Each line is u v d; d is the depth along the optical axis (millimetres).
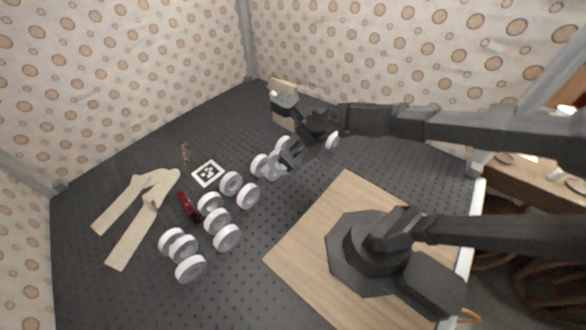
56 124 578
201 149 742
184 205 502
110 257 458
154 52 718
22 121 506
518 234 148
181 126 871
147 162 719
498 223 173
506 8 346
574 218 126
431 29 468
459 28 424
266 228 503
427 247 409
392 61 596
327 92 874
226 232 427
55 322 354
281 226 504
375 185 565
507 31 365
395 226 291
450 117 170
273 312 367
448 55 475
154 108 830
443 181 547
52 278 423
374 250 328
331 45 716
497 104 150
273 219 520
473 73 456
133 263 449
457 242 202
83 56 555
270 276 419
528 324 785
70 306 378
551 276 907
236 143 747
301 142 384
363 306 346
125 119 754
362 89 740
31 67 473
